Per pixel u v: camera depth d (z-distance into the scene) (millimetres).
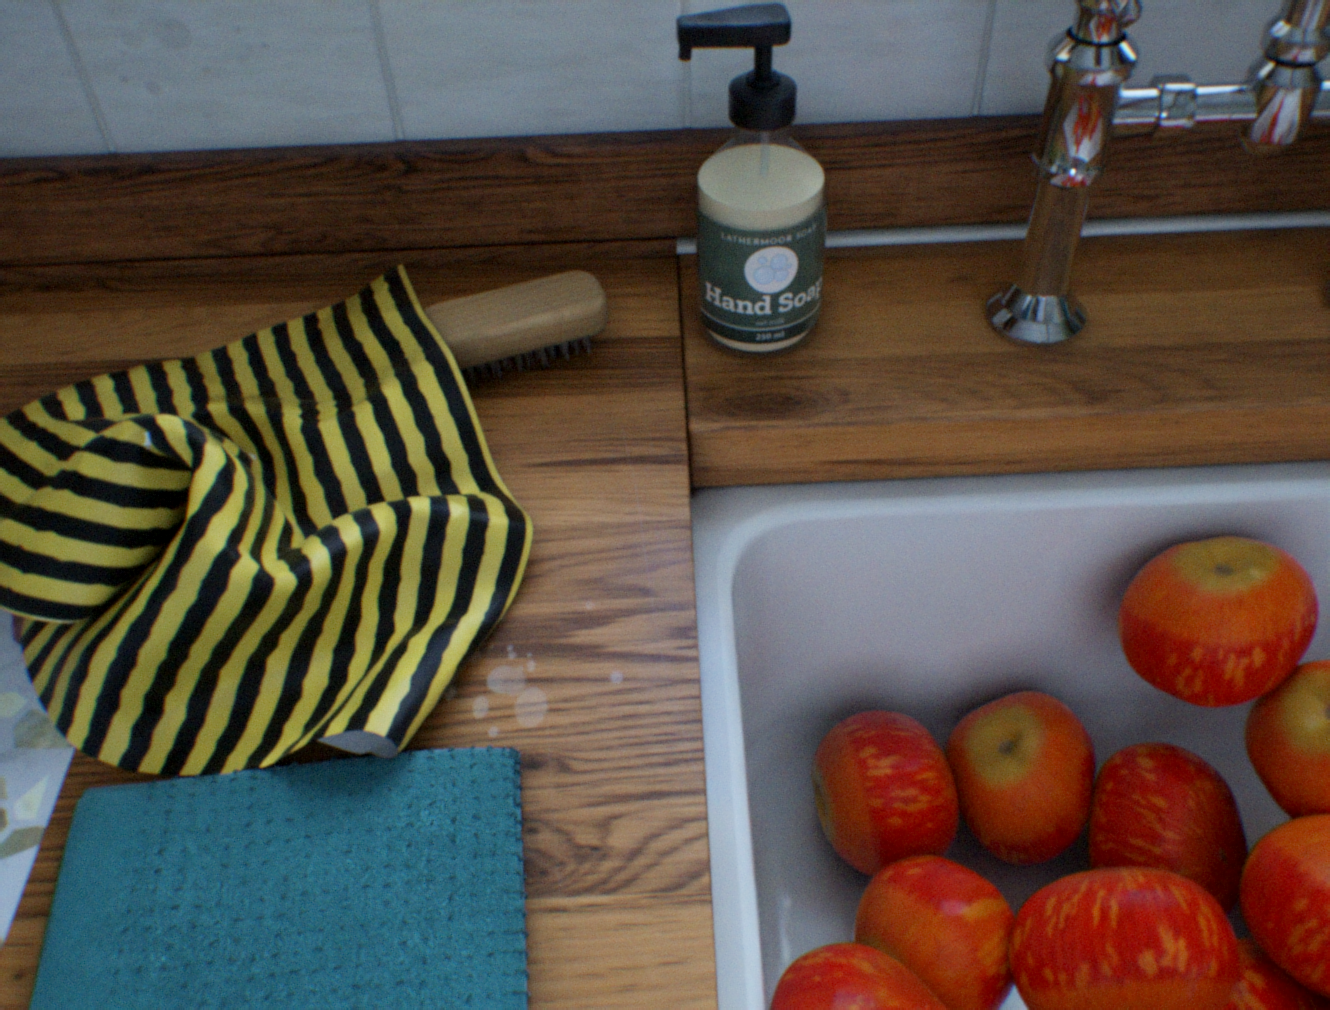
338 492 545
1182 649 583
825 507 611
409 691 457
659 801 449
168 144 650
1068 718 659
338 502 545
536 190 663
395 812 439
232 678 481
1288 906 530
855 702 720
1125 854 615
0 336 660
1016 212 683
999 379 611
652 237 687
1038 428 598
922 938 560
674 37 619
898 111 651
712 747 513
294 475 549
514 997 388
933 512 612
